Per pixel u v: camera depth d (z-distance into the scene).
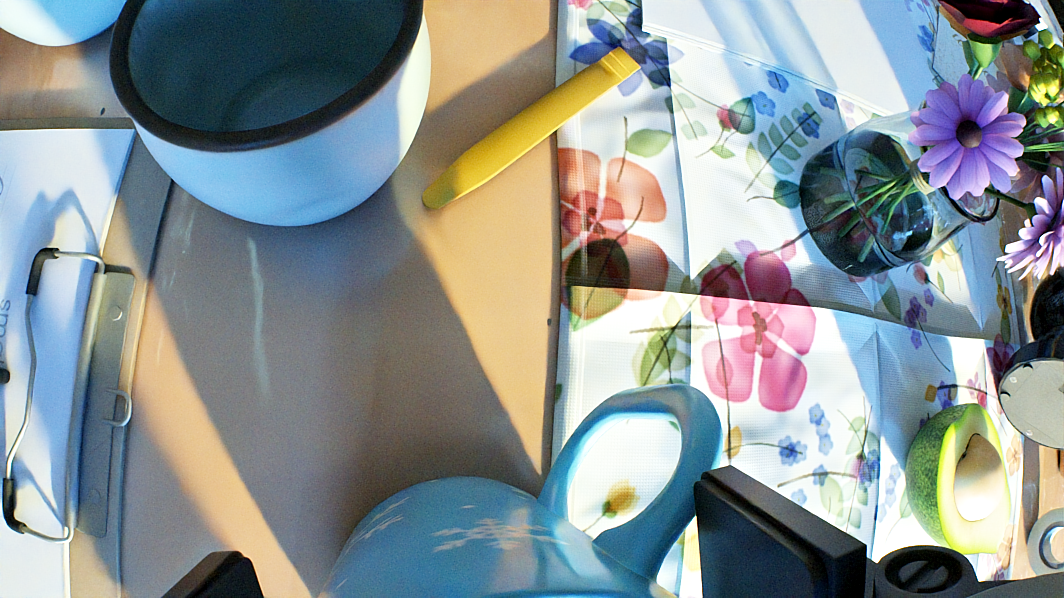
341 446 0.178
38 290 0.160
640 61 0.229
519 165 0.209
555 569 0.073
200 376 0.173
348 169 0.133
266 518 0.169
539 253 0.203
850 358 0.221
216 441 0.170
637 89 0.225
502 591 0.064
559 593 0.065
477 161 0.200
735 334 0.211
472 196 0.203
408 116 0.139
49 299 0.161
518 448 0.189
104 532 0.152
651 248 0.211
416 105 0.140
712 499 0.077
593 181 0.211
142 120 0.103
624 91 0.223
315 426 0.178
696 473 0.088
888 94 0.256
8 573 0.137
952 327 0.240
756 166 0.230
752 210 0.224
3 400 0.150
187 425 0.169
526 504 0.136
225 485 0.168
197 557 0.161
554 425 0.191
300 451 0.175
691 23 0.233
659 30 0.231
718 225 0.219
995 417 0.238
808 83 0.247
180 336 0.174
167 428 0.168
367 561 0.099
